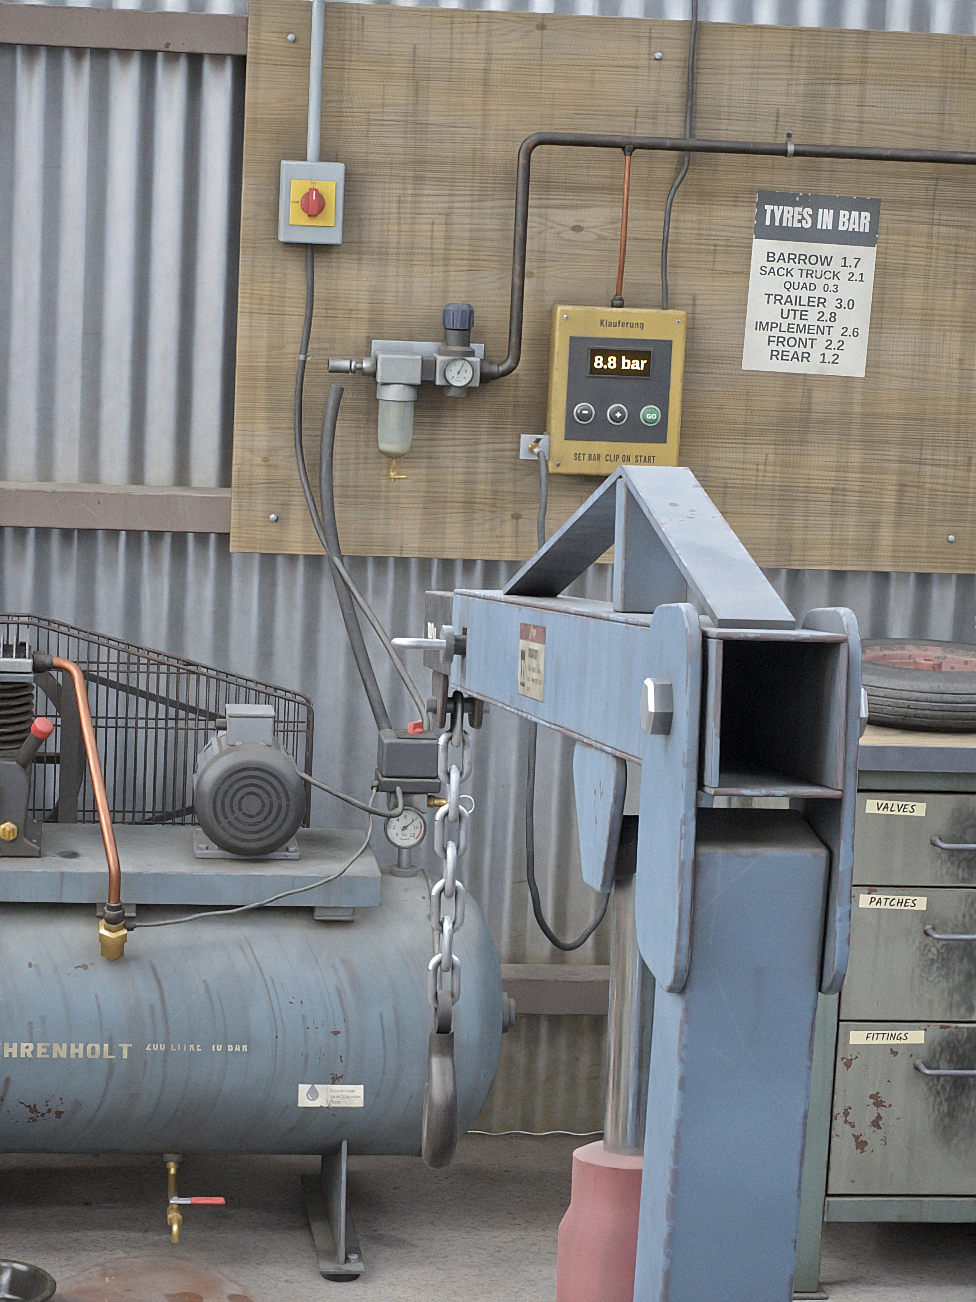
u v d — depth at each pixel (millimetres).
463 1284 5004
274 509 5360
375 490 5375
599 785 1913
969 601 5676
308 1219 5255
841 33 5337
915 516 5498
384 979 4925
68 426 5422
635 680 1786
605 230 5346
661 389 5317
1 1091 4864
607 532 2135
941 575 5659
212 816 4931
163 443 5441
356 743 5584
